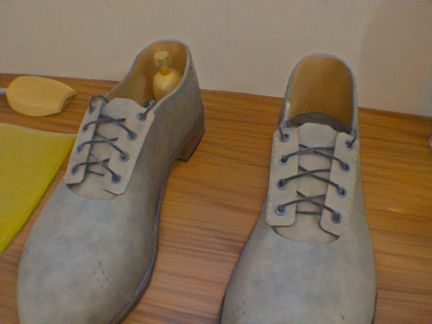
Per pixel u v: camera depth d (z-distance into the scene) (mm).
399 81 426
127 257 267
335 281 228
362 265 245
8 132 444
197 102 392
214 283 291
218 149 407
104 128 301
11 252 315
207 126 438
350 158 260
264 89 481
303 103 398
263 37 436
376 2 377
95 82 524
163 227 333
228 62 469
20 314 233
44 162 400
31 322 225
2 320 267
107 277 251
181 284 291
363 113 447
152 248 306
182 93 357
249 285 234
